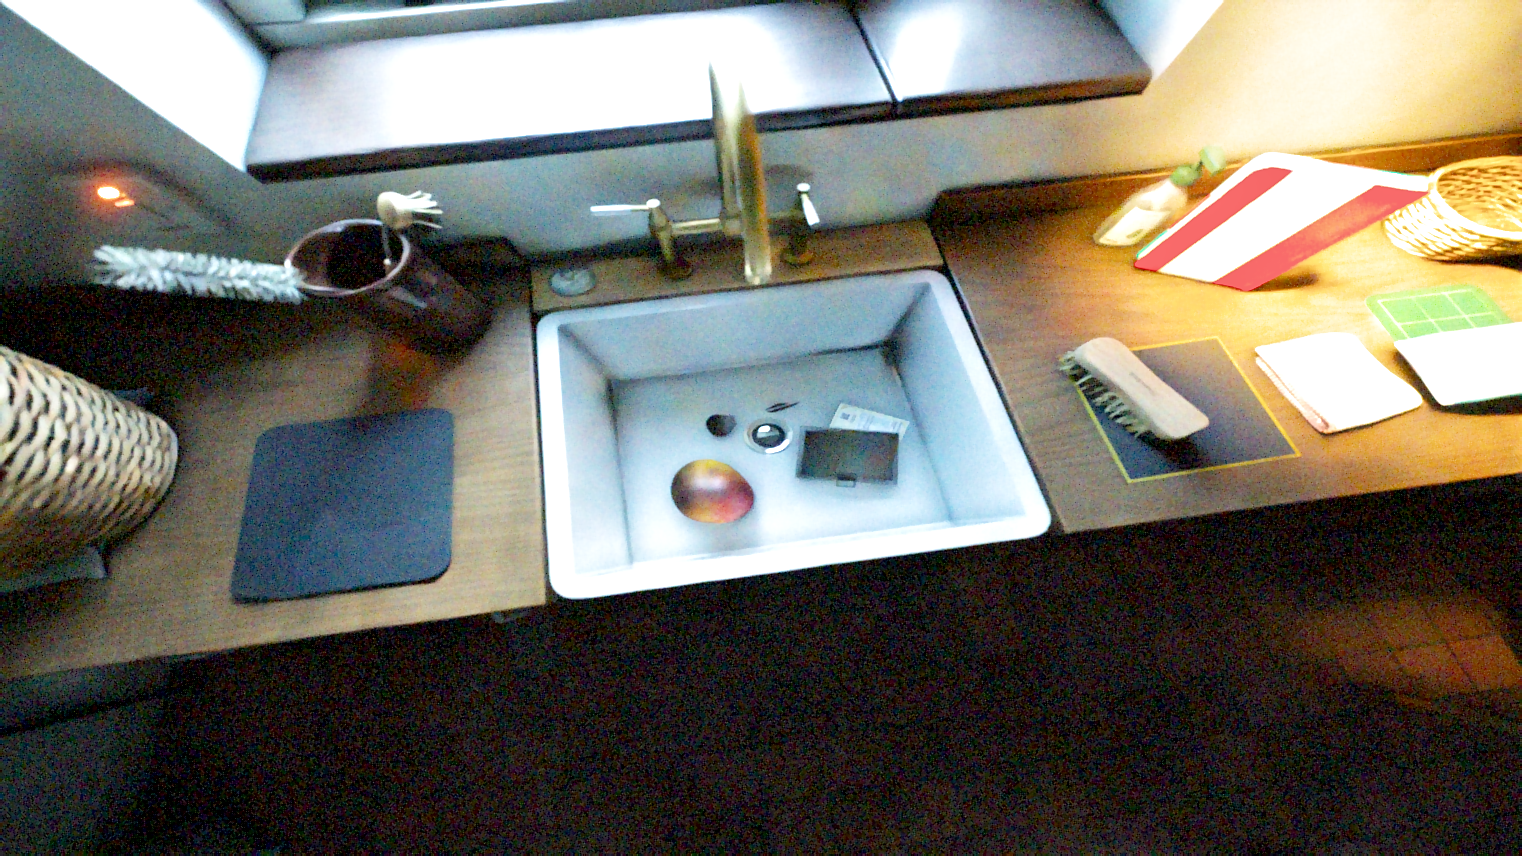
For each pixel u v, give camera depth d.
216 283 0.452
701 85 0.552
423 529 0.582
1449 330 0.670
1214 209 0.589
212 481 0.611
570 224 0.666
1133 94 0.580
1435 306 0.684
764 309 0.743
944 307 0.707
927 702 1.304
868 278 0.727
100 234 0.577
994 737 1.272
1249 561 1.428
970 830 1.201
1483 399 0.584
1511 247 0.666
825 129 0.567
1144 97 0.582
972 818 1.209
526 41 0.584
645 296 0.707
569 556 0.582
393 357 0.674
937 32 0.582
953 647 1.351
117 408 0.570
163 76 0.459
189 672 1.347
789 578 1.423
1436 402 0.634
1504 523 1.048
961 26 0.586
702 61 0.567
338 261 0.579
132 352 0.681
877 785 1.238
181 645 0.541
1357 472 0.601
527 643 1.366
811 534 0.827
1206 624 1.368
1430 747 1.255
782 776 1.245
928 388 0.809
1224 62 0.549
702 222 0.627
